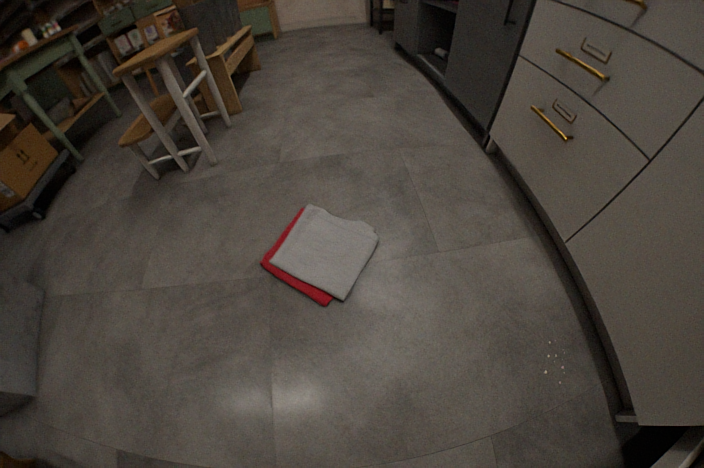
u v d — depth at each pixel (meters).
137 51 1.986
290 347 0.512
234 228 0.704
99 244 0.703
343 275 0.586
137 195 0.836
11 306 0.415
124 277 0.621
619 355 0.348
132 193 0.847
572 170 0.465
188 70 0.919
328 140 0.921
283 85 1.284
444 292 0.566
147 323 0.539
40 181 0.778
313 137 0.940
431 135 0.920
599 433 0.327
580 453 0.315
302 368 0.486
